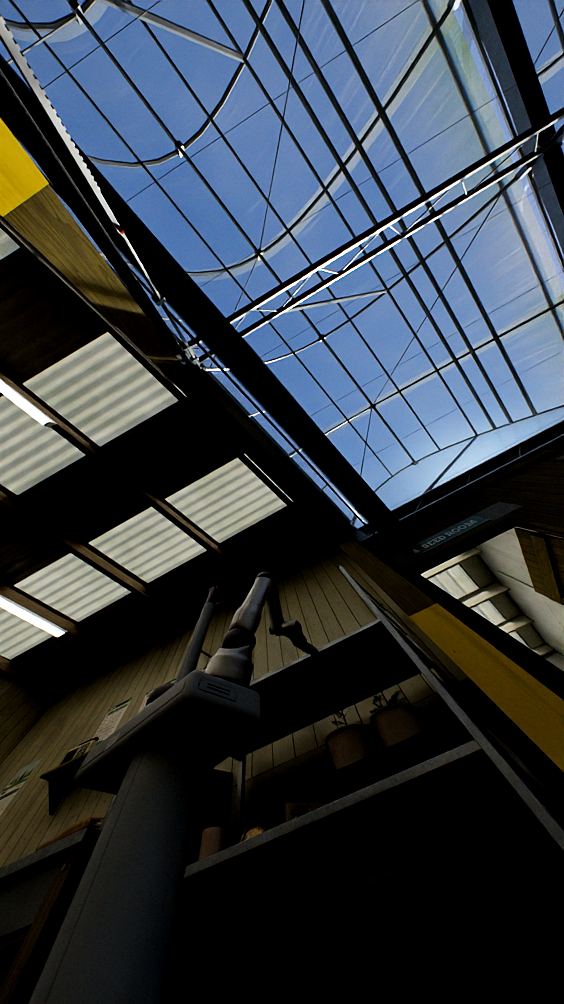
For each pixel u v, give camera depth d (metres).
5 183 0.572
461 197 2.044
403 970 0.657
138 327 1.192
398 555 2.253
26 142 0.663
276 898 0.755
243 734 0.569
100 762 0.560
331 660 1.132
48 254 0.741
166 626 3.268
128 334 1.200
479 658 0.869
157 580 3.046
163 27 1.987
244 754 1.285
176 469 2.703
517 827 0.758
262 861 0.675
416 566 2.043
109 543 2.851
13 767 2.347
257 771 1.259
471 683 1.135
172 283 1.666
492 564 3.146
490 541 2.715
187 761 0.523
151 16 1.918
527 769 0.801
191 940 0.825
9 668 3.027
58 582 2.921
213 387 2.434
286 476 2.012
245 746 1.267
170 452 2.612
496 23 1.843
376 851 0.719
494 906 0.671
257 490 2.880
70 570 2.858
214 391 2.446
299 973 0.726
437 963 0.644
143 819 0.426
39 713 2.990
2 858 1.550
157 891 0.364
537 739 0.641
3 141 0.520
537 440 2.687
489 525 2.001
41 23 2.331
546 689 0.715
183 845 0.422
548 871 0.676
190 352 1.896
